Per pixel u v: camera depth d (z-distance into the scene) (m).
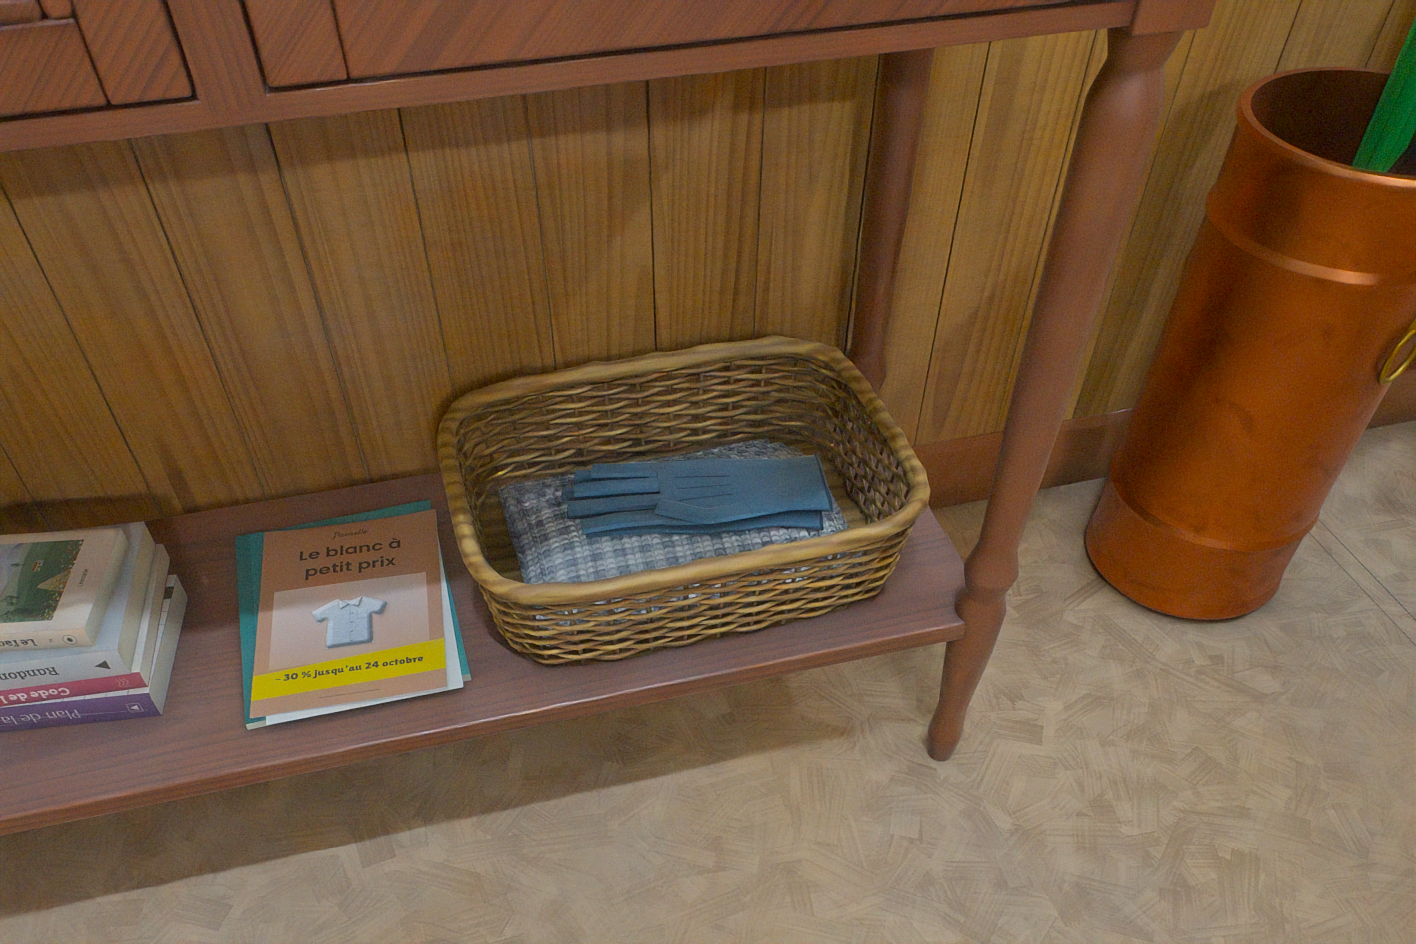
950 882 0.960
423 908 0.947
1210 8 0.550
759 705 1.091
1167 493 1.070
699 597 0.824
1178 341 0.997
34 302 0.855
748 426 1.064
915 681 1.110
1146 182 1.031
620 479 0.939
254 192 0.836
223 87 0.468
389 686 0.840
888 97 0.841
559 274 0.949
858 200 0.969
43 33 0.437
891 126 0.855
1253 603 1.145
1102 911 0.941
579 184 0.895
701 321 1.020
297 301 0.908
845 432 1.057
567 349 1.005
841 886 0.959
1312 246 0.856
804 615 0.886
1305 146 0.972
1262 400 0.956
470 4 0.467
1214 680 1.108
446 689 0.840
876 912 0.942
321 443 1.013
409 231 0.888
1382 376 0.928
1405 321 0.895
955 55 0.895
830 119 0.908
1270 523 1.051
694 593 0.824
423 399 1.006
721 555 0.884
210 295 0.886
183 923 0.939
